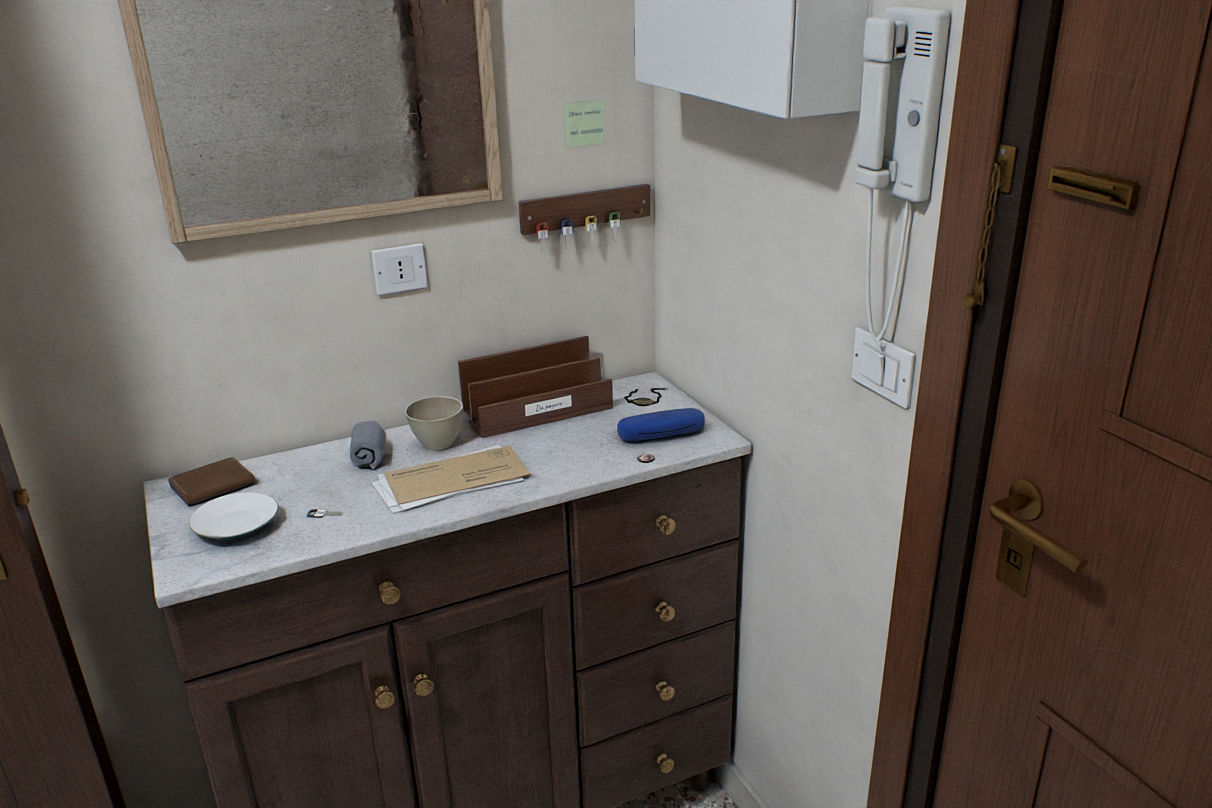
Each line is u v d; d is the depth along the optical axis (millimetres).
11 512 1323
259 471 1679
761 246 1587
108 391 1592
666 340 1966
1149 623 1059
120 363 1583
